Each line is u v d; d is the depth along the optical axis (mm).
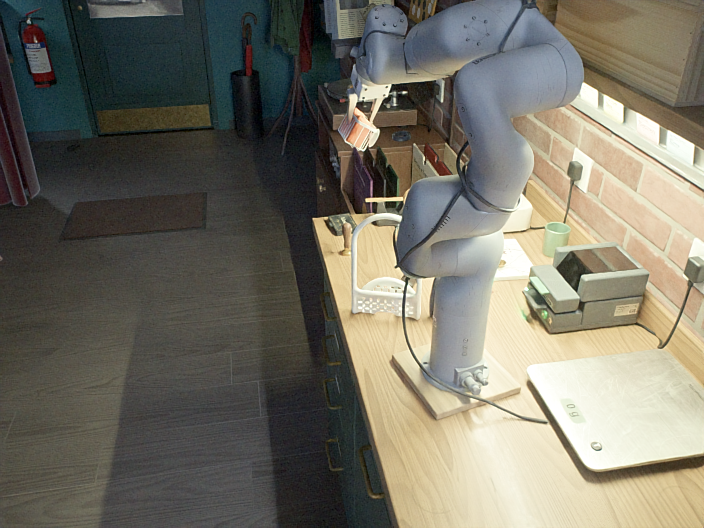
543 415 1098
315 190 4021
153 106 4845
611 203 1418
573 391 1117
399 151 2475
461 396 1118
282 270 3205
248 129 4761
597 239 1493
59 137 4806
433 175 2230
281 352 2651
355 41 1267
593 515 925
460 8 847
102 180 4174
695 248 1158
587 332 1296
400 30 1121
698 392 1112
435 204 890
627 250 1374
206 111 4934
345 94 2683
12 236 3526
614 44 942
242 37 4680
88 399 2419
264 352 2652
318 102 2960
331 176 2809
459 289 1041
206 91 4857
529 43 858
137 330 2786
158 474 2112
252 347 2681
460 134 2359
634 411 1074
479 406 1117
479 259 999
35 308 2934
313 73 4908
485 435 1059
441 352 1115
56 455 2185
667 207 1230
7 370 2564
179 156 4526
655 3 842
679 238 1203
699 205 1143
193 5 4533
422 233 911
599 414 1069
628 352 1208
